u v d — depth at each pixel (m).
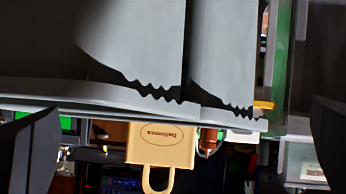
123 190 4.747
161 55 0.773
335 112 0.159
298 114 2.296
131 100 0.680
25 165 0.159
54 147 0.181
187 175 9.313
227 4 0.964
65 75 0.664
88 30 0.667
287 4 2.530
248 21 1.039
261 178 7.738
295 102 2.299
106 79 0.678
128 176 4.735
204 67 0.919
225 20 0.959
